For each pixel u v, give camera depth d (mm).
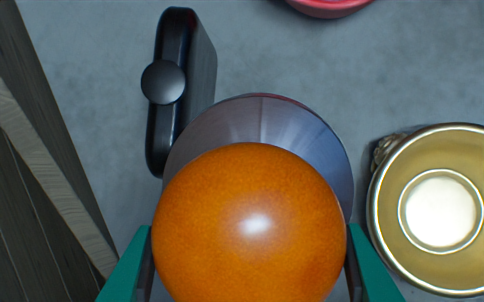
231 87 611
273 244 208
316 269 212
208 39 548
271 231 207
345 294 593
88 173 614
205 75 542
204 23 616
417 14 604
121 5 622
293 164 214
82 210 569
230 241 208
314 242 210
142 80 467
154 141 480
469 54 599
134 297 208
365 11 607
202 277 211
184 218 212
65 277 881
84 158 615
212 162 214
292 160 215
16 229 796
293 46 610
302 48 609
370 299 199
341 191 273
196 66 501
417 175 590
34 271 795
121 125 615
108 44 621
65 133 605
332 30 608
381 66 604
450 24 602
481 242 579
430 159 584
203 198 210
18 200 837
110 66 619
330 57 607
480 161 574
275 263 208
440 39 602
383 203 579
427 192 587
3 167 835
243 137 268
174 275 215
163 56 483
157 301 603
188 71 486
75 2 625
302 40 609
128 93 617
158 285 604
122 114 616
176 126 481
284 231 208
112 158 614
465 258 578
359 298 210
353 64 605
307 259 210
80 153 616
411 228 586
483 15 601
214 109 273
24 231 816
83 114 618
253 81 610
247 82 610
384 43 605
